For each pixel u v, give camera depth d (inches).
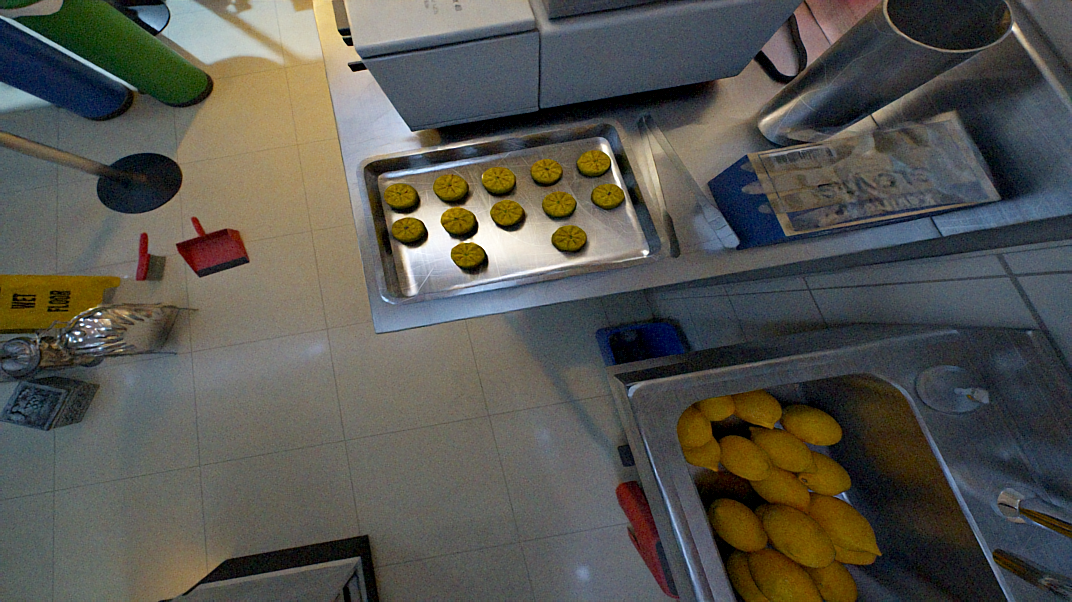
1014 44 8.94
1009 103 9.31
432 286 11.67
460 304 11.67
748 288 23.46
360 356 45.24
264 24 57.21
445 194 11.81
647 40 9.96
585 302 45.89
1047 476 10.77
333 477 42.23
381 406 43.83
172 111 54.12
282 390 44.61
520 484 41.47
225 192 50.86
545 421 42.90
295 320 46.50
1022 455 11.16
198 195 50.89
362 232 12.32
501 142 11.78
